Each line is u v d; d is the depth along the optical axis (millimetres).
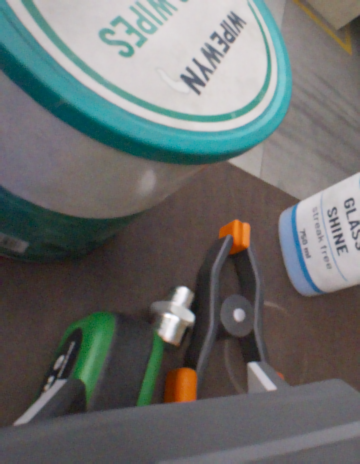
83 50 88
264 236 345
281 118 150
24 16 77
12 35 72
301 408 75
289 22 2389
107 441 57
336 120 2378
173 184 141
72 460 51
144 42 107
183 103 112
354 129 2534
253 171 1592
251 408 74
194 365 220
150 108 101
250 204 347
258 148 1675
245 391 261
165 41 114
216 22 140
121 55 98
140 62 103
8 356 157
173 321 214
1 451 52
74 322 179
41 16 80
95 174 110
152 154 100
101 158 103
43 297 179
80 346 144
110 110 88
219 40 138
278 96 156
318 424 69
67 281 193
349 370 362
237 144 123
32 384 160
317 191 1916
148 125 99
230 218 321
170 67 113
